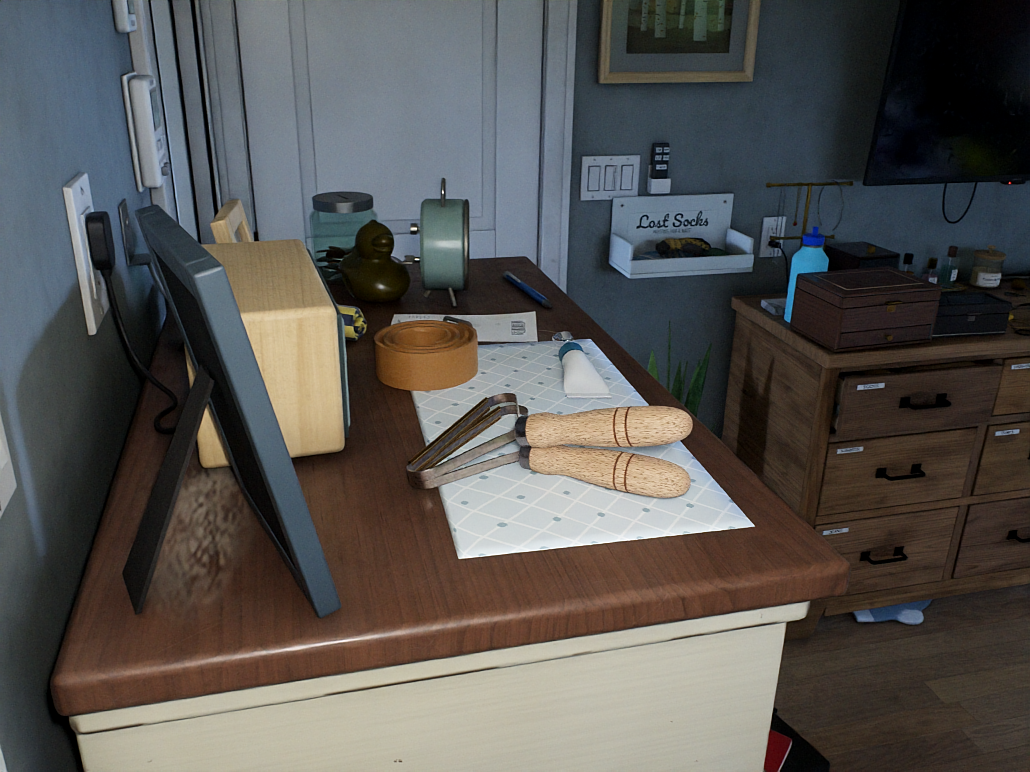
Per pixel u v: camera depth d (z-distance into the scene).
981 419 2.312
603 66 2.230
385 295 0.978
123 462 0.642
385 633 0.473
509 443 0.677
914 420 2.257
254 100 2.086
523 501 0.597
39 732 0.499
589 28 2.213
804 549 0.550
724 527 0.571
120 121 0.932
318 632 0.470
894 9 2.393
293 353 0.609
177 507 0.584
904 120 2.327
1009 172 2.479
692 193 2.447
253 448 0.435
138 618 0.478
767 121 2.423
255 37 2.037
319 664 0.467
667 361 2.626
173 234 0.444
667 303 2.554
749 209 2.508
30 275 0.557
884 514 2.403
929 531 2.465
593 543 0.551
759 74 2.367
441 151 2.239
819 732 2.176
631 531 0.565
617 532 0.563
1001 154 2.447
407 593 0.502
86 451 0.664
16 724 0.463
